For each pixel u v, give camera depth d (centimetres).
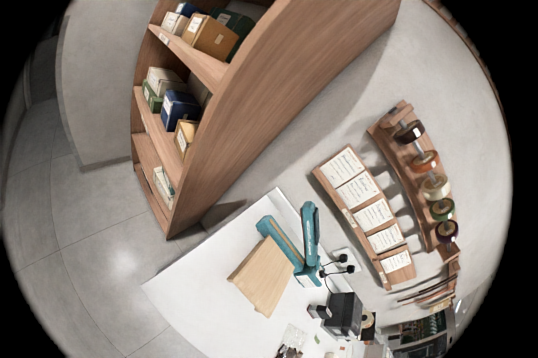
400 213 31.3
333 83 33.4
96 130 56.9
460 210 14.7
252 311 27.0
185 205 50.2
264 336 23.3
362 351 29.0
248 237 41.2
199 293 23.5
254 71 16.2
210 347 16.1
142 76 48.1
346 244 45.9
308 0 7.5
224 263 31.6
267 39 12.0
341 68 28.3
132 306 47.8
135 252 71.0
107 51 28.1
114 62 36.3
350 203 39.9
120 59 37.6
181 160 46.0
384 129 28.2
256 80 18.2
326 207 47.4
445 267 17.3
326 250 52.1
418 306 23.7
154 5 23.7
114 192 80.6
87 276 37.6
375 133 30.1
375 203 35.2
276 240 41.5
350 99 32.3
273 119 34.8
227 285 28.3
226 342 18.5
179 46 20.3
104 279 45.6
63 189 47.0
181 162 45.8
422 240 26.3
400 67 19.2
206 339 17.2
